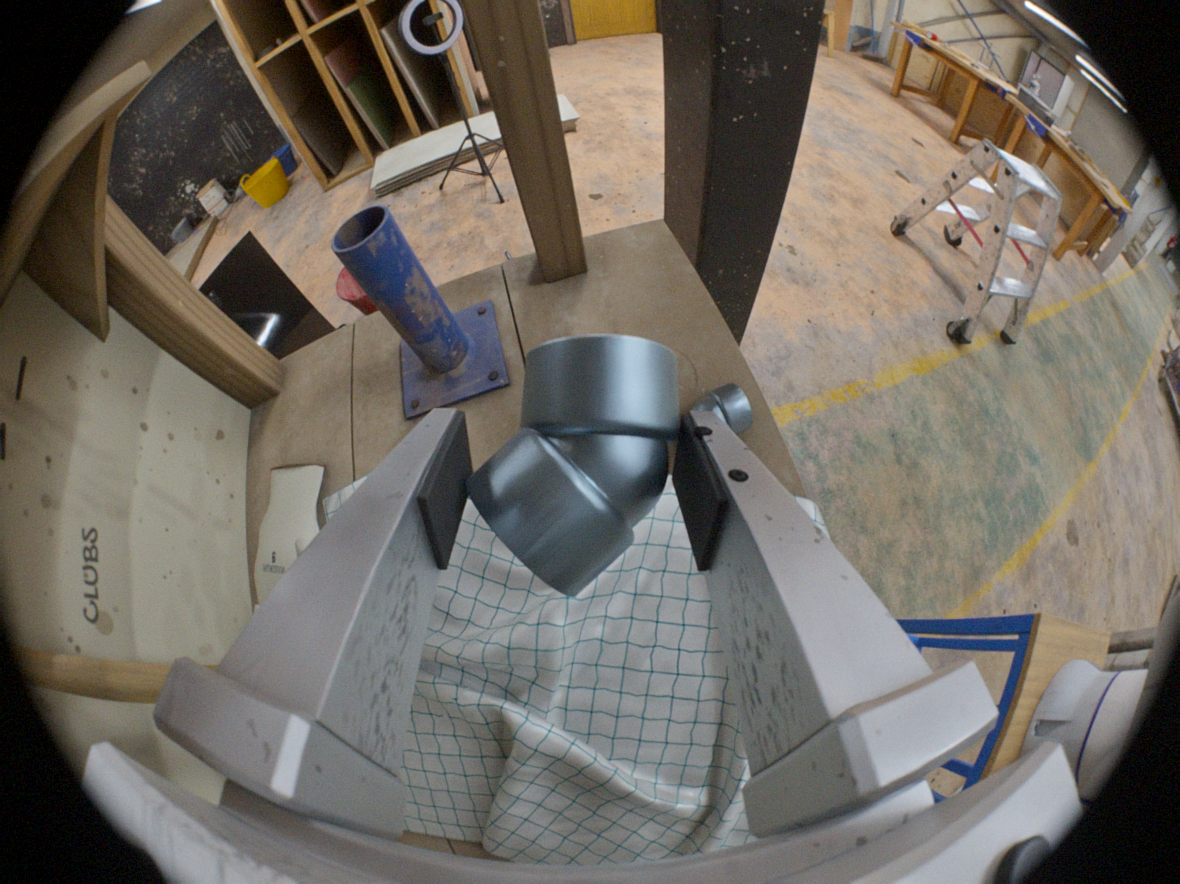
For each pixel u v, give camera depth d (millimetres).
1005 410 1100
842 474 1122
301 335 1031
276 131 2463
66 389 116
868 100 2129
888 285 1367
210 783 128
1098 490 847
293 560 291
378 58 2217
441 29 1442
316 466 333
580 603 255
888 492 1078
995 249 873
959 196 1607
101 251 113
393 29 1548
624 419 84
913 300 1330
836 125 1904
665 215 585
